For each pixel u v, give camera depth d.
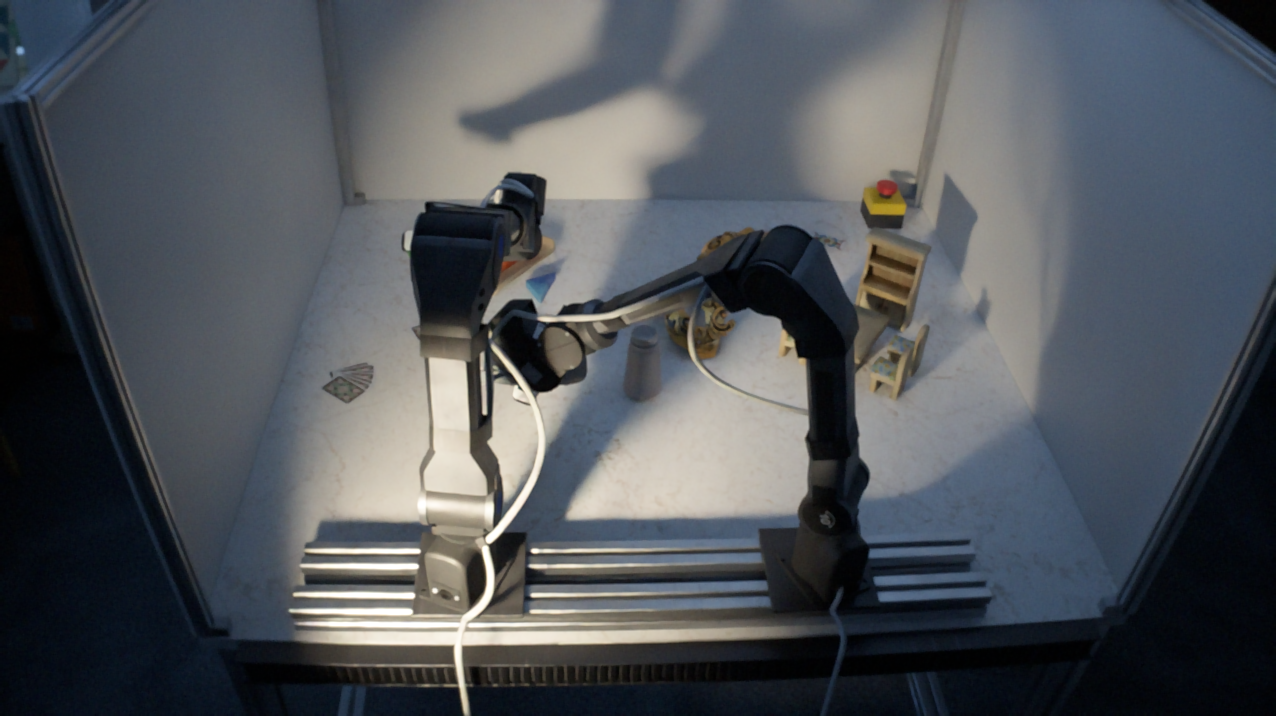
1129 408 1.210
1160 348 1.138
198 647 2.084
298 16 1.549
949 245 1.840
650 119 1.860
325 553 1.186
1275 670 2.110
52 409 2.663
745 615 1.165
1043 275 1.453
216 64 1.187
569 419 1.450
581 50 1.769
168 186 1.050
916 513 1.326
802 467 1.389
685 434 1.434
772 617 1.164
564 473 1.363
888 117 1.881
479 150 1.878
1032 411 1.493
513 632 1.153
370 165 1.882
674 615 1.146
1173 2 1.055
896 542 1.231
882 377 1.499
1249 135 0.955
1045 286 1.447
